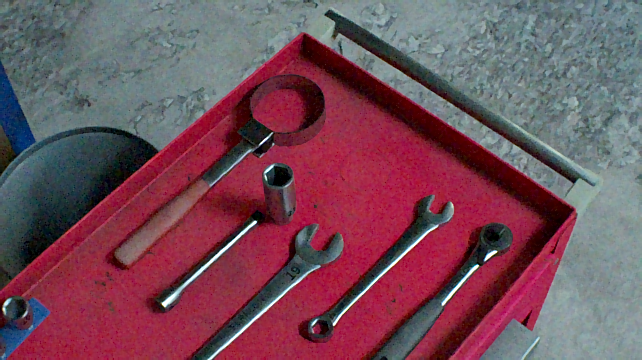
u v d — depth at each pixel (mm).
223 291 856
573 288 1673
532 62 1989
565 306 1652
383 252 874
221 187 922
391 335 825
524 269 858
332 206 905
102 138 1429
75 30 2088
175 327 836
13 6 2146
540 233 880
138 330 835
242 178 927
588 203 878
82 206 1556
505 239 862
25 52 2056
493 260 865
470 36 2036
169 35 2066
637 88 1941
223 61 2014
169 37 2062
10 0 2159
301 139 942
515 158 1844
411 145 944
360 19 2074
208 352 811
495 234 855
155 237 875
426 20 2067
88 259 879
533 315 1015
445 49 2016
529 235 879
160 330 834
